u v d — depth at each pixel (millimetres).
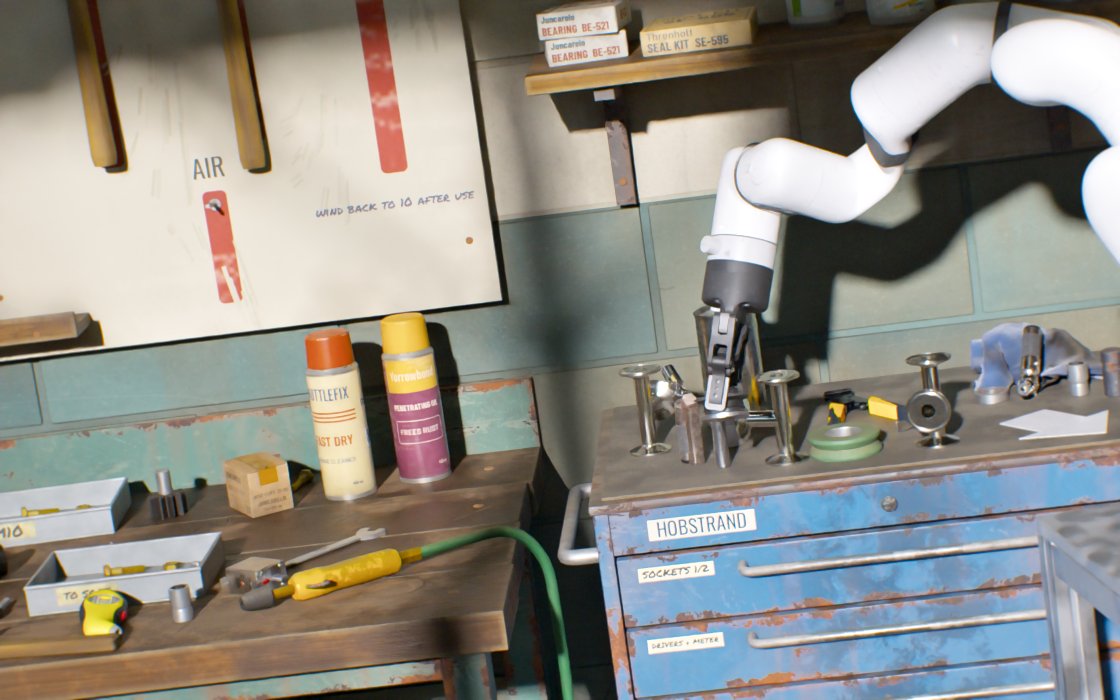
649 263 3785
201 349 3836
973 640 3364
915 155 3732
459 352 3821
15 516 3826
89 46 3673
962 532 3336
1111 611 2903
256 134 3700
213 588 3391
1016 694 3376
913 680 3379
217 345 3833
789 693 3390
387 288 3767
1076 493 3323
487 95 3745
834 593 3360
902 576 3352
